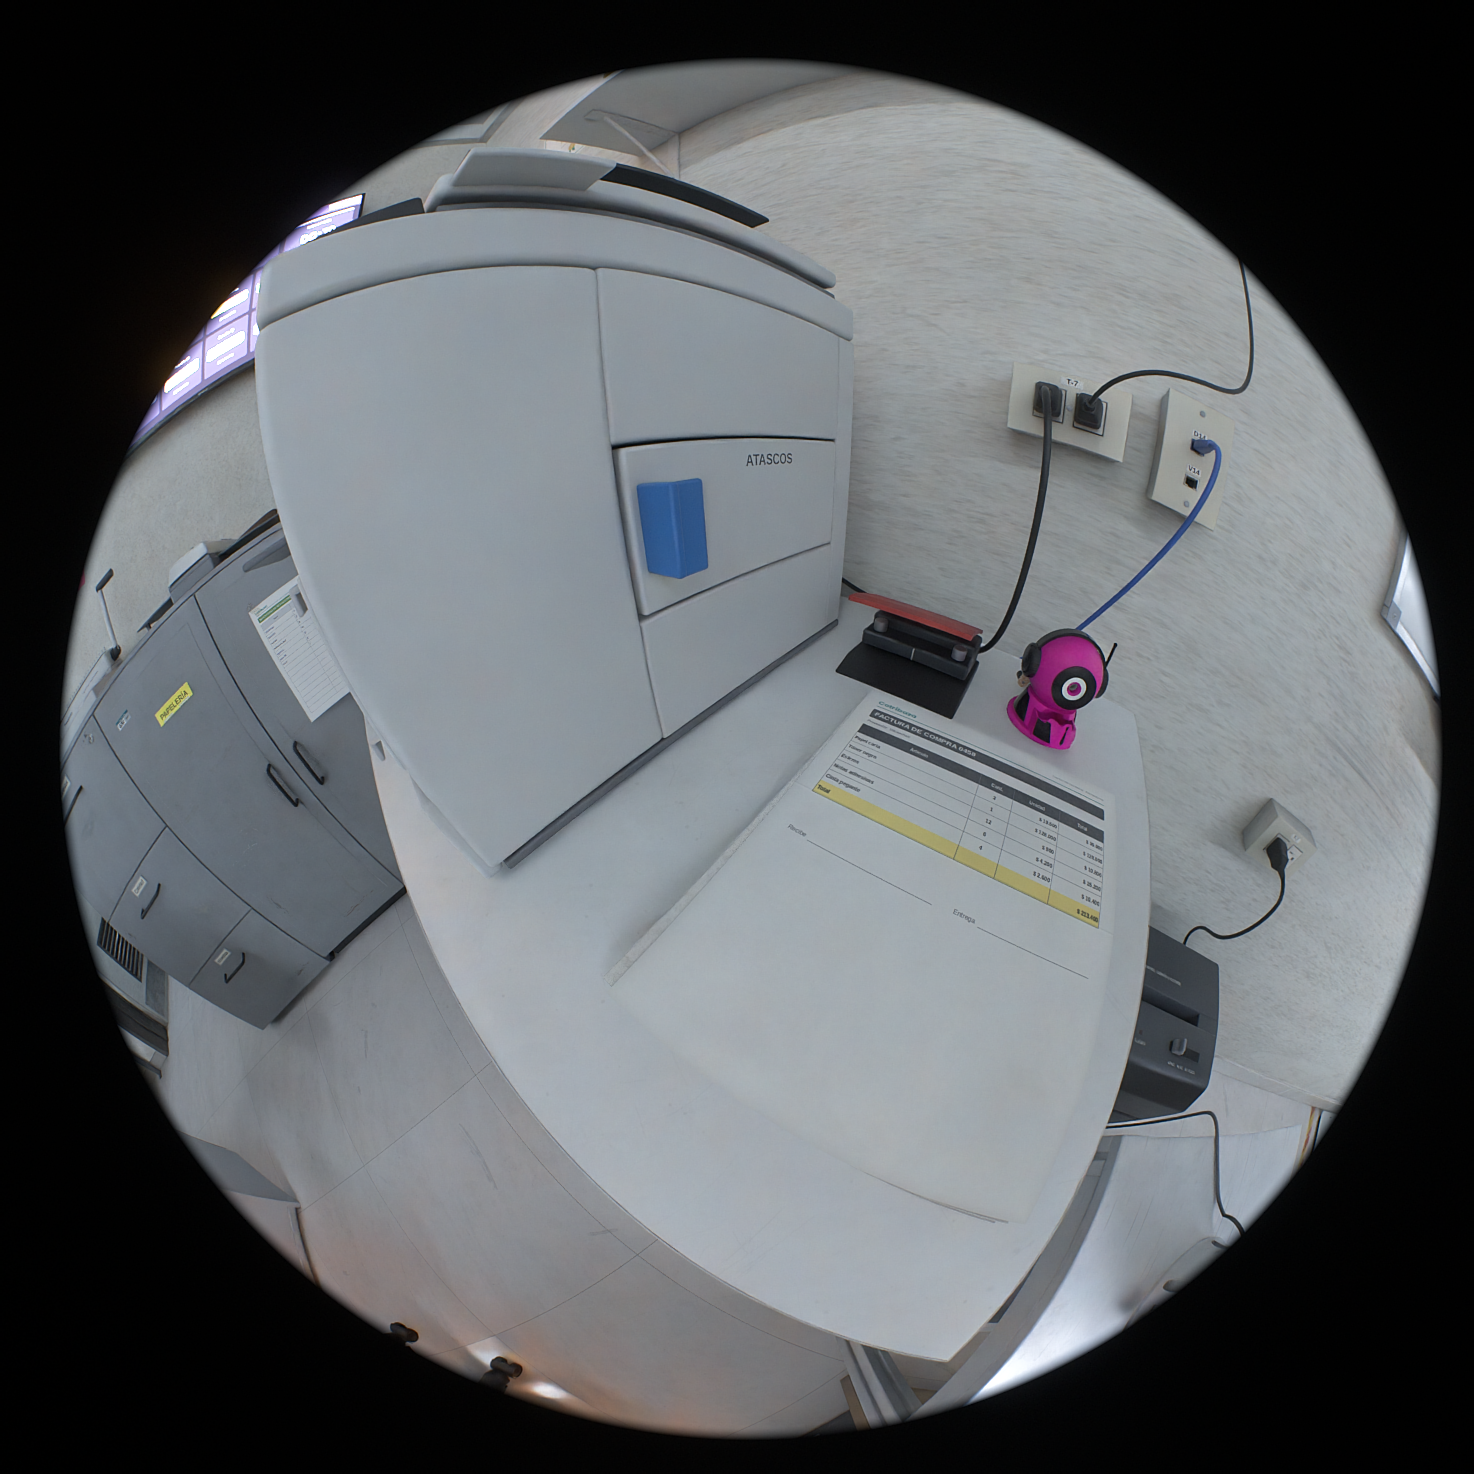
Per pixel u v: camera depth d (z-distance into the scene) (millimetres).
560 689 189
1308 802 152
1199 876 322
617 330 108
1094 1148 75
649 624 218
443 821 160
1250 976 249
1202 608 217
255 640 339
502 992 155
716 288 123
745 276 124
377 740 211
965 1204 69
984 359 230
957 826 209
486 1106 501
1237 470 112
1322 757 126
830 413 246
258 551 280
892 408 327
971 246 134
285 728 450
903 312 237
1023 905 169
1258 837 211
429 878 200
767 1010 144
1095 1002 122
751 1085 120
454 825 165
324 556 74
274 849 459
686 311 122
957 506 358
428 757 142
